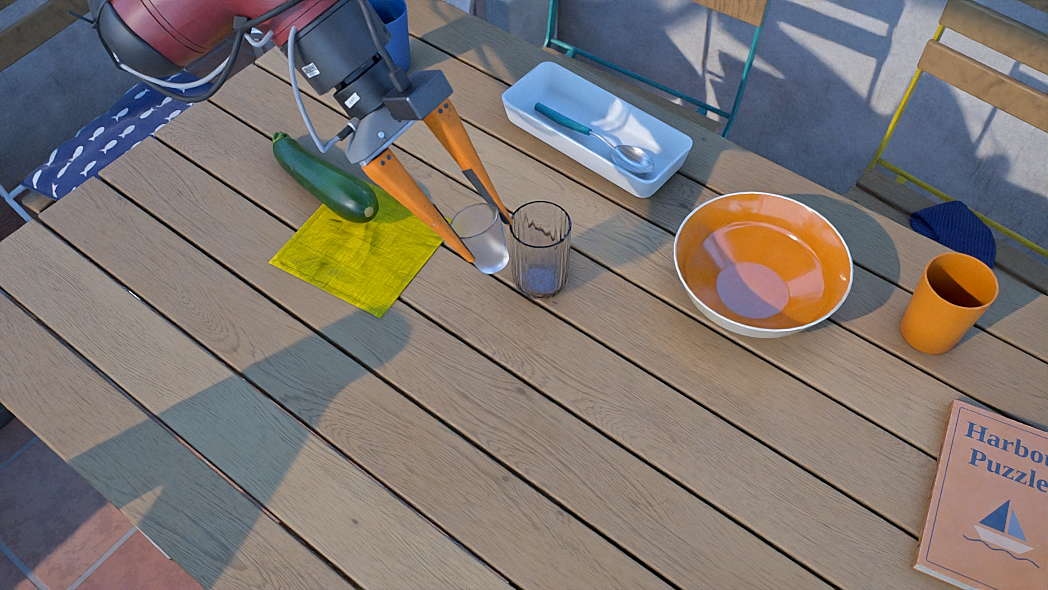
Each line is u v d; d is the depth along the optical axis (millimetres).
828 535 850
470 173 849
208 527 861
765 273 1022
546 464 895
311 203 1099
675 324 990
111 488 885
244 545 850
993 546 830
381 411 931
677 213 1083
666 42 2104
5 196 1488
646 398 937
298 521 863
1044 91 1619
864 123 1908
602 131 1160
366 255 1049
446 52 1264
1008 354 963
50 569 1591
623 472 889
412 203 812
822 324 988
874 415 923
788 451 900
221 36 770
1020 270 1379
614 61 2254
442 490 880
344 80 775
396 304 1010
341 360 968
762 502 869
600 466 893
